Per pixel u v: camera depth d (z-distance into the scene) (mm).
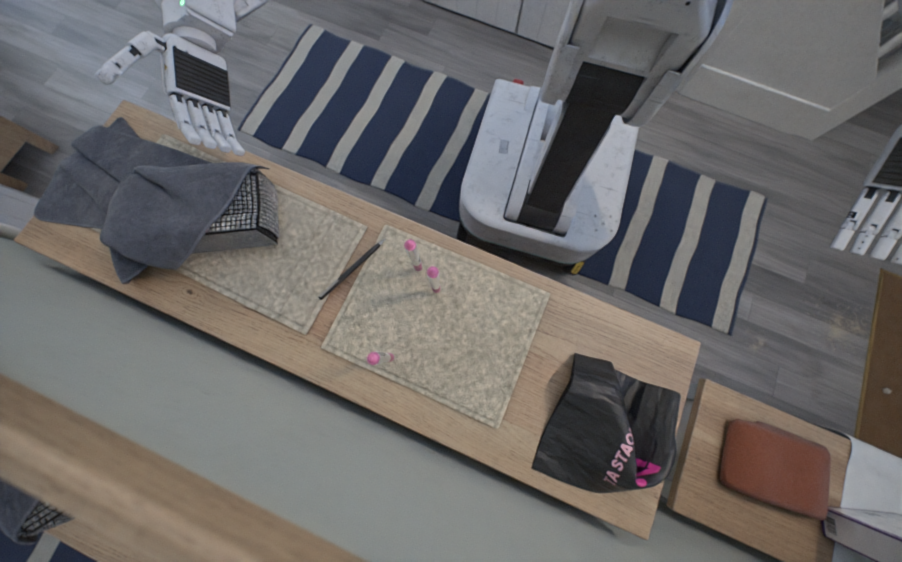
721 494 806
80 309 448
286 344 519
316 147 1505
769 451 782
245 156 588
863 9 1102
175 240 475
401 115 1548
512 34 1663
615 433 453
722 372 1317
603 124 705
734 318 1361
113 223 467
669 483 857
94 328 406
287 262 543
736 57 1375
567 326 531
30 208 1369
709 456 824
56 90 1556
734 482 783
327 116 1541
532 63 1626
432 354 514
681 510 797
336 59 1611
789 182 1504
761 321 1364
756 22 1246
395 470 387
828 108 1406
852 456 825
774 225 1457
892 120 1583
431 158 1501
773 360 1330
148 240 470
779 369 1323
